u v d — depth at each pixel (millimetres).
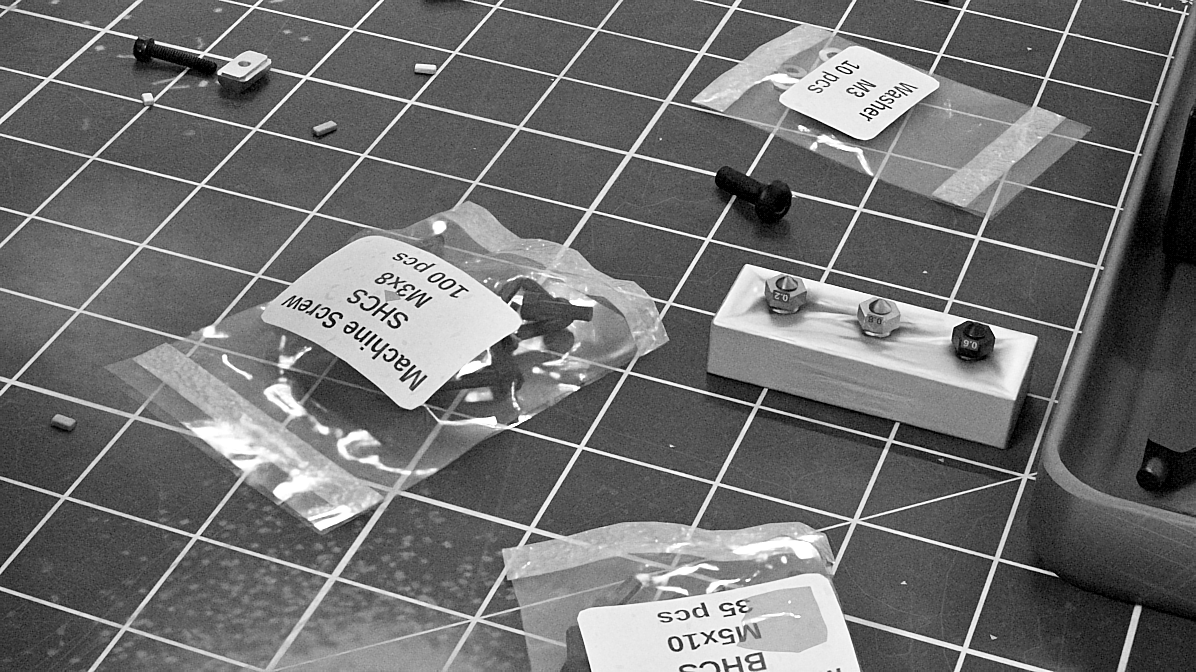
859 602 412
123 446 433
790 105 541
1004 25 590
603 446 443
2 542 410
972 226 513
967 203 518
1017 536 429
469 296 450
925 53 575
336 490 424
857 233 508
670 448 444
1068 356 476
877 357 450
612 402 454
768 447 446
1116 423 454
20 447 431
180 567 408
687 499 432
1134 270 493
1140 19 598
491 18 575
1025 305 490
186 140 520
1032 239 511
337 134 527
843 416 455
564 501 429
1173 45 588
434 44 563
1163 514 401
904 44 578
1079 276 500
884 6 594
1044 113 552
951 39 582
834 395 456
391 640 397
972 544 427
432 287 451
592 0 586
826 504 433
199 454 433
